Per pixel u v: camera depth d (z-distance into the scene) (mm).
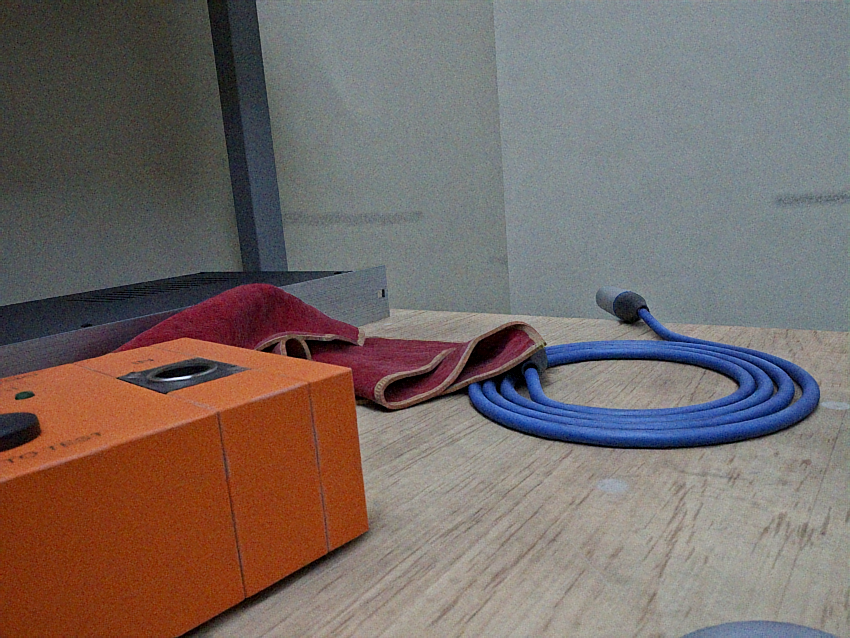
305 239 792
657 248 1012
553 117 1071
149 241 633
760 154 902
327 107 809
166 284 540
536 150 1101
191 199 667
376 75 877
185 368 197
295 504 169
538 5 1048
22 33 535
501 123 1130
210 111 679
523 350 316
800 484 202
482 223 1104
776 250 914
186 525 147
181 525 147
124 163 609
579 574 165
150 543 142
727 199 938
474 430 270
